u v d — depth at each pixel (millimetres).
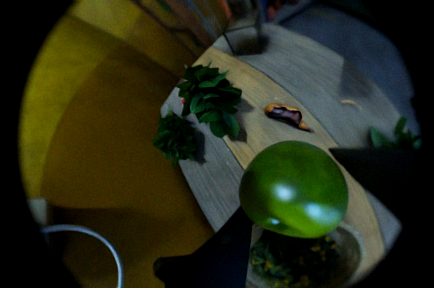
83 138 110
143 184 176
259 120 180
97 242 53
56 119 66
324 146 119
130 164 178
